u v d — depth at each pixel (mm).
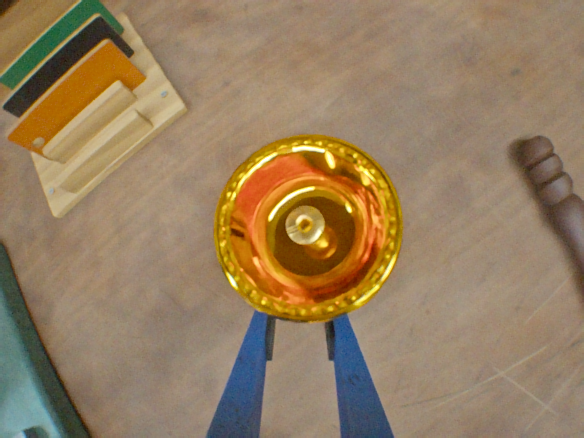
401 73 258
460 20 258
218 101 279
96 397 253
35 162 292
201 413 238
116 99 266
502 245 224
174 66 293
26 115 234
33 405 231
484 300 220
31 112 235
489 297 220
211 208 264
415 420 214
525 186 228
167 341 251
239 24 290
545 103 235
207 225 262
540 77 239
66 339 266
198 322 250
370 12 272
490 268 223
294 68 273
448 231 233
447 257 230
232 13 294
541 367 204
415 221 238
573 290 209
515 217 226
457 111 246
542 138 209
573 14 242
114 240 273
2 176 311
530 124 234
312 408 227
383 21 268
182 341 250
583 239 196
